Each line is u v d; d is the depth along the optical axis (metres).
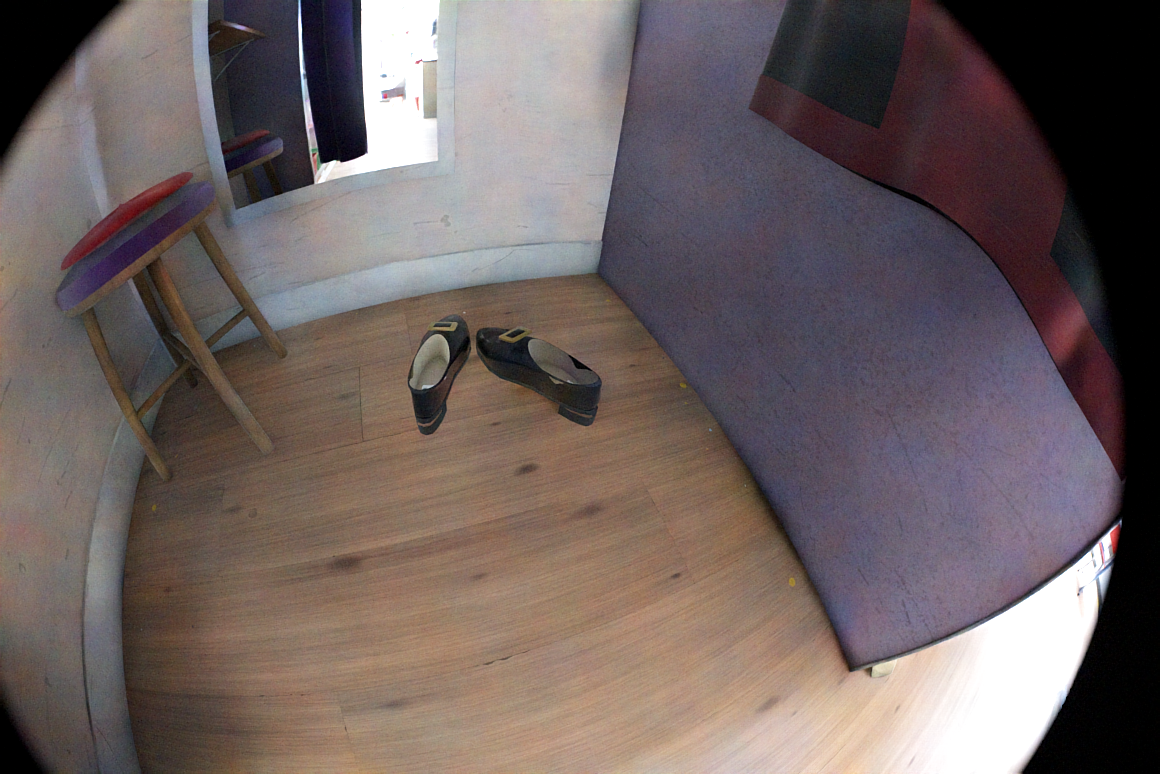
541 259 0.898
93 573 0.288
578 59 0.506
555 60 0.502
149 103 0.219
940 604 0.239
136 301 0.514
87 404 0.354
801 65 0.198
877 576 0.355
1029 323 0.104
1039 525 0.103
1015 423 0.144
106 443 0.408
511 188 0.734
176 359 0.555
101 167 0.236
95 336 0.272
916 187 0.158
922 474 0.284
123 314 0.467
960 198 0.117
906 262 0.248
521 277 0.925
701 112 0.446
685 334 0.712
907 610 0.294
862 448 0.378
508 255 0.861
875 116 0.161
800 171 0.339
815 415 0.454
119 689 0.233
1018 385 0.135
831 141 0.231
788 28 0.176
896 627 0.308
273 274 0.677
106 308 0.401
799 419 0.486
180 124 0.306
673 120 0.514
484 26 0.408
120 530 0.398
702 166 0.507
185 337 0.363
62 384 0.279
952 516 0.238
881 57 0.101
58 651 0.139
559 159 0.703
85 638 0.210
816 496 0.472
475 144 0.625
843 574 0.420
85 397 0.348
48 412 0.240
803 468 0.492
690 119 0.476
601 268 0.956
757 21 0.233
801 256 0.401
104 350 0.297
